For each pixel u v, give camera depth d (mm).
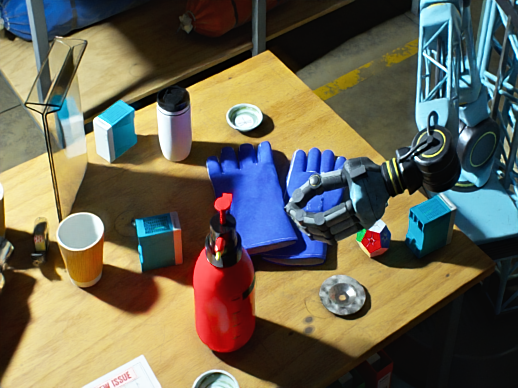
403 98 3816
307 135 2346
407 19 4219
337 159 2252
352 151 2303
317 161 2244
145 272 2022
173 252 2014
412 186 1702
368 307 1956
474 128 2311
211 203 2173
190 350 1876
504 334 2569
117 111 2258
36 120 3394
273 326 1920
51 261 2044
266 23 3819
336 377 1851
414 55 4025
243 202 2114
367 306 1958
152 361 1857
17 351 1874
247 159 2245
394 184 1690
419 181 1705
